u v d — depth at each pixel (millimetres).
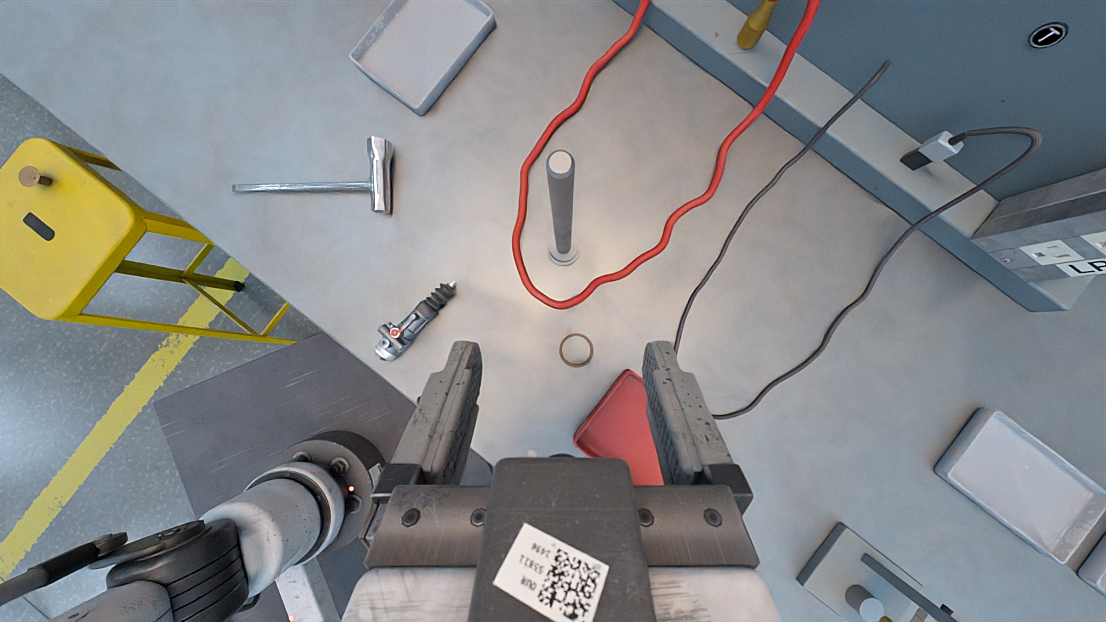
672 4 362
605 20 393
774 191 385
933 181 354
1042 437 374
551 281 385
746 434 378
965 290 380
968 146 331
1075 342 377
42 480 1289
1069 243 294
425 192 390
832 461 376
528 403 382
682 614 73
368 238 389
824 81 358
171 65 397
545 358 383
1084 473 373
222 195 392
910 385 378
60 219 650
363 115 393
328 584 517
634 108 390
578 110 390
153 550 292
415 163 391
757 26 331
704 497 94
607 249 385
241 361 1294
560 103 391
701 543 84
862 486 375
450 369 149
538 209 388
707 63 380
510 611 56
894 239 382
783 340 380
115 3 400
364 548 518
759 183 386
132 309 1304
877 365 379
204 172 393
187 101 396
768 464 377
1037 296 357
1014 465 371
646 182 387
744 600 75
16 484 1290
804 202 384
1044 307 362
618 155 388
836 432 377
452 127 391
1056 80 261
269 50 396
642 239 385
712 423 126
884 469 375
